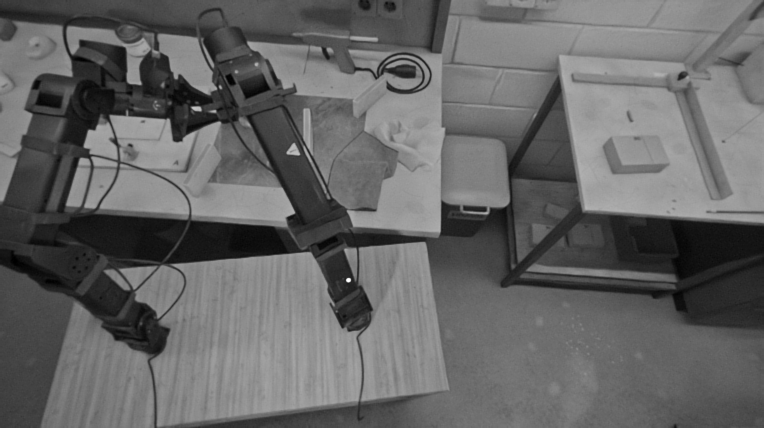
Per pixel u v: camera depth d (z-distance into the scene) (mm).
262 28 1324
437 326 958
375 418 1640
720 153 1199
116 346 910
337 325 950
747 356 1817
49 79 583
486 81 1521
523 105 1625
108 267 1648
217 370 895
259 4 1245
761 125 1254
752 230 1518
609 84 1309
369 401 1543
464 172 1657
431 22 1264
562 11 1245
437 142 1161
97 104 613
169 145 1112
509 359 1765
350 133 1176
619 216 1815
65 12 1322
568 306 1884
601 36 1318
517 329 1826
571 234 1799
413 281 1006
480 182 1638
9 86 1184
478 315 1847
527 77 1491
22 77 1218
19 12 1335
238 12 1276
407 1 1205
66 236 1343
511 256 1804
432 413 1657
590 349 1800
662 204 1111
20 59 1250
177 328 932
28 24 1318
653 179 1147
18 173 562
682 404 1715
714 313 1666
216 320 944
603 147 1188
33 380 1655
